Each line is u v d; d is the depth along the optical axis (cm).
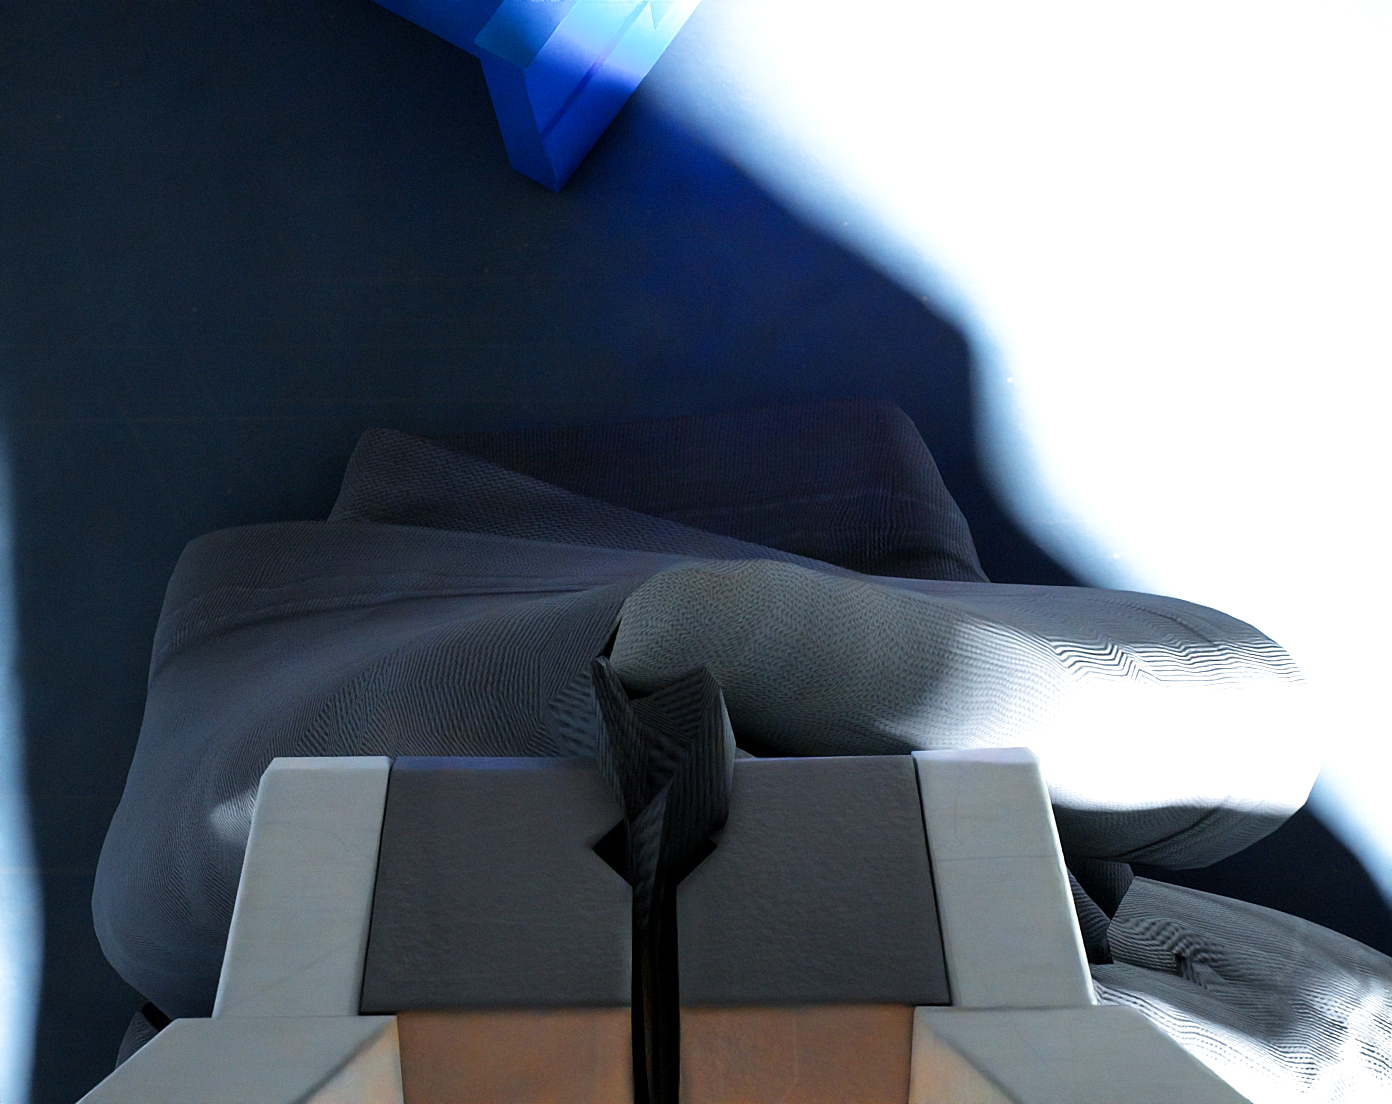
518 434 27.9
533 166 28.9
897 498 26.5
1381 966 19.2
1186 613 21.4
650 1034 9.5
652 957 9.5
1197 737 18.9
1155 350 27.8
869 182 28.9
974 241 28.5
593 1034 8.9
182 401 28.6
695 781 9.7
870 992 8.9
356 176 29.5
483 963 9.1
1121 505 27.1
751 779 10.0
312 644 23.3
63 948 26.4
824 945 9.1
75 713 27.4
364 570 25.3
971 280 28.3
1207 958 17.2
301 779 10.0
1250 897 25.5
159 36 30.5
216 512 28.1
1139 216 28.4
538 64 27.1
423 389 28.4
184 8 30.6
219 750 17.2
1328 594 26.6
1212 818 20.7
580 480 27.6
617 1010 8.9
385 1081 8.9
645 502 27.3
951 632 15.0
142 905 18.6
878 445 26.8
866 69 29.4
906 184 28.8
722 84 29.5
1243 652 21.0
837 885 9.4
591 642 10.5
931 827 9.7
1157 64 29.1
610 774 9.9
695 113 29.4
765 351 28.2
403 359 28.6
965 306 28.2
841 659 13.4
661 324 28.4
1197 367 27.7
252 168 29.7
